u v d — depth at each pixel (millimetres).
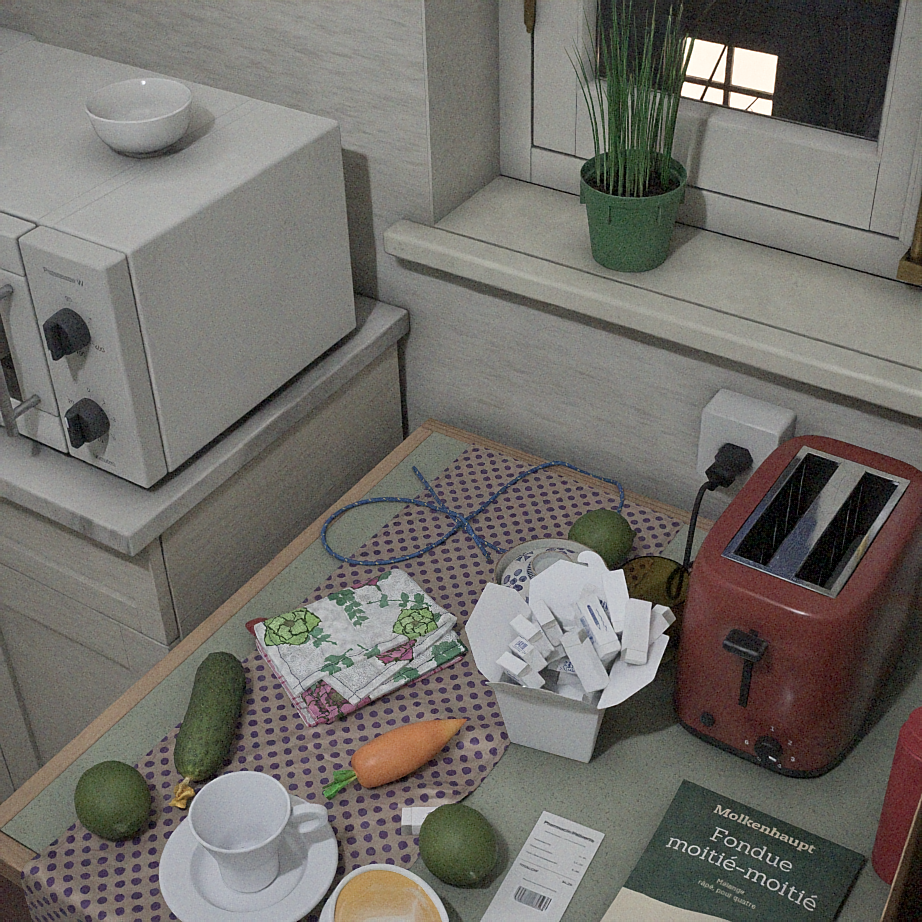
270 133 1465
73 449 1453
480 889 1212
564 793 1289
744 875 1186
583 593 1308
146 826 1272
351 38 1527
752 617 1214
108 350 1325
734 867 1193
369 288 1715
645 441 1600
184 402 1418
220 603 1566
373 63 1528
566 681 1311
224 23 1617
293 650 1403
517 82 1611
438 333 1690
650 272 1510
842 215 1476
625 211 1455
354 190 1643
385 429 1747
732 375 1485
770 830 1230
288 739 1346
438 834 1188
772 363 1400
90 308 1306
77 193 1373
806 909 1164
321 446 1637
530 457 1676
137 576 1468
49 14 1770
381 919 1113
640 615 1268
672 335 1449
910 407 1340
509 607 1328
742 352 1412
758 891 1173
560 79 1578
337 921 1097
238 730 1357
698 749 1324
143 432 1382
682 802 1260
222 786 1205
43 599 1613
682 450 1577
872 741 1326
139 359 1343
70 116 1512
